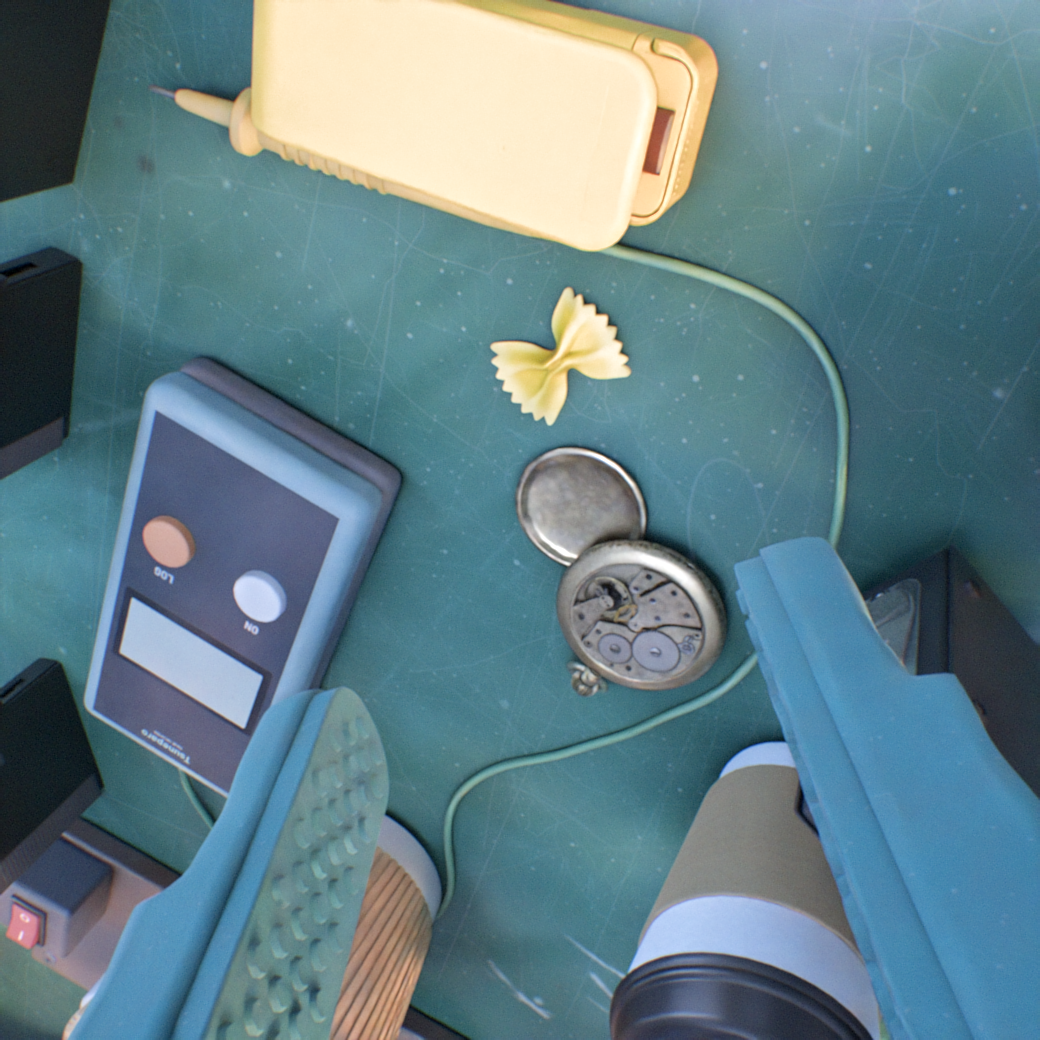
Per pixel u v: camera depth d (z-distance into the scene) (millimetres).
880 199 235
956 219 231
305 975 95
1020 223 227
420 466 315
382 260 286
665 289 262
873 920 66
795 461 272
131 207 306
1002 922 62
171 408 299
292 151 265
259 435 299
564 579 304
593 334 271
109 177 304
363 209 280
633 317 268
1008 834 68
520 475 304
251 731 355
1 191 283
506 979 423
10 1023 611
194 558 324
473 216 260
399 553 334
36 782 419
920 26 216
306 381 314
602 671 314
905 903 67
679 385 273
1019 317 236
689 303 261
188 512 316
